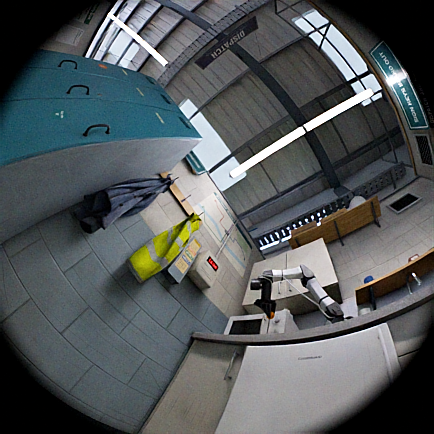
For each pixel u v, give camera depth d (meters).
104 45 2.765
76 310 0.428
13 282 0.246
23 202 0.277
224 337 0.659
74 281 0.482
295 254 1.367
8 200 0.208
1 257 0.230
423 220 0.584
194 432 0.217
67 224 0.553
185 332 0.786
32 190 0.290
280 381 0.307
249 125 2.964
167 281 0.887
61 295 0.405
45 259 0.407
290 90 2.275
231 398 0.319
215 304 1.086
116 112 0.525
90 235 0.638
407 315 0.187
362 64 1.284
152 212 1.037
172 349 0.663
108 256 0.675
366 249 1.011
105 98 0.492
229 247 1.587
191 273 1.002
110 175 0.689
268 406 0.236
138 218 0.927
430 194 0.596
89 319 0.453
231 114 2.969
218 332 0.963
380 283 0.575
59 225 0.515
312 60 1.720
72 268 0.500
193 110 3.327
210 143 3.577
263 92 2.508
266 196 3.503
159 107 0.850
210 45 2.244
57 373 0.205
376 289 0.599
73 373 0.254
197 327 0.866
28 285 0.299
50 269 0.411
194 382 0.478
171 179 1.320
